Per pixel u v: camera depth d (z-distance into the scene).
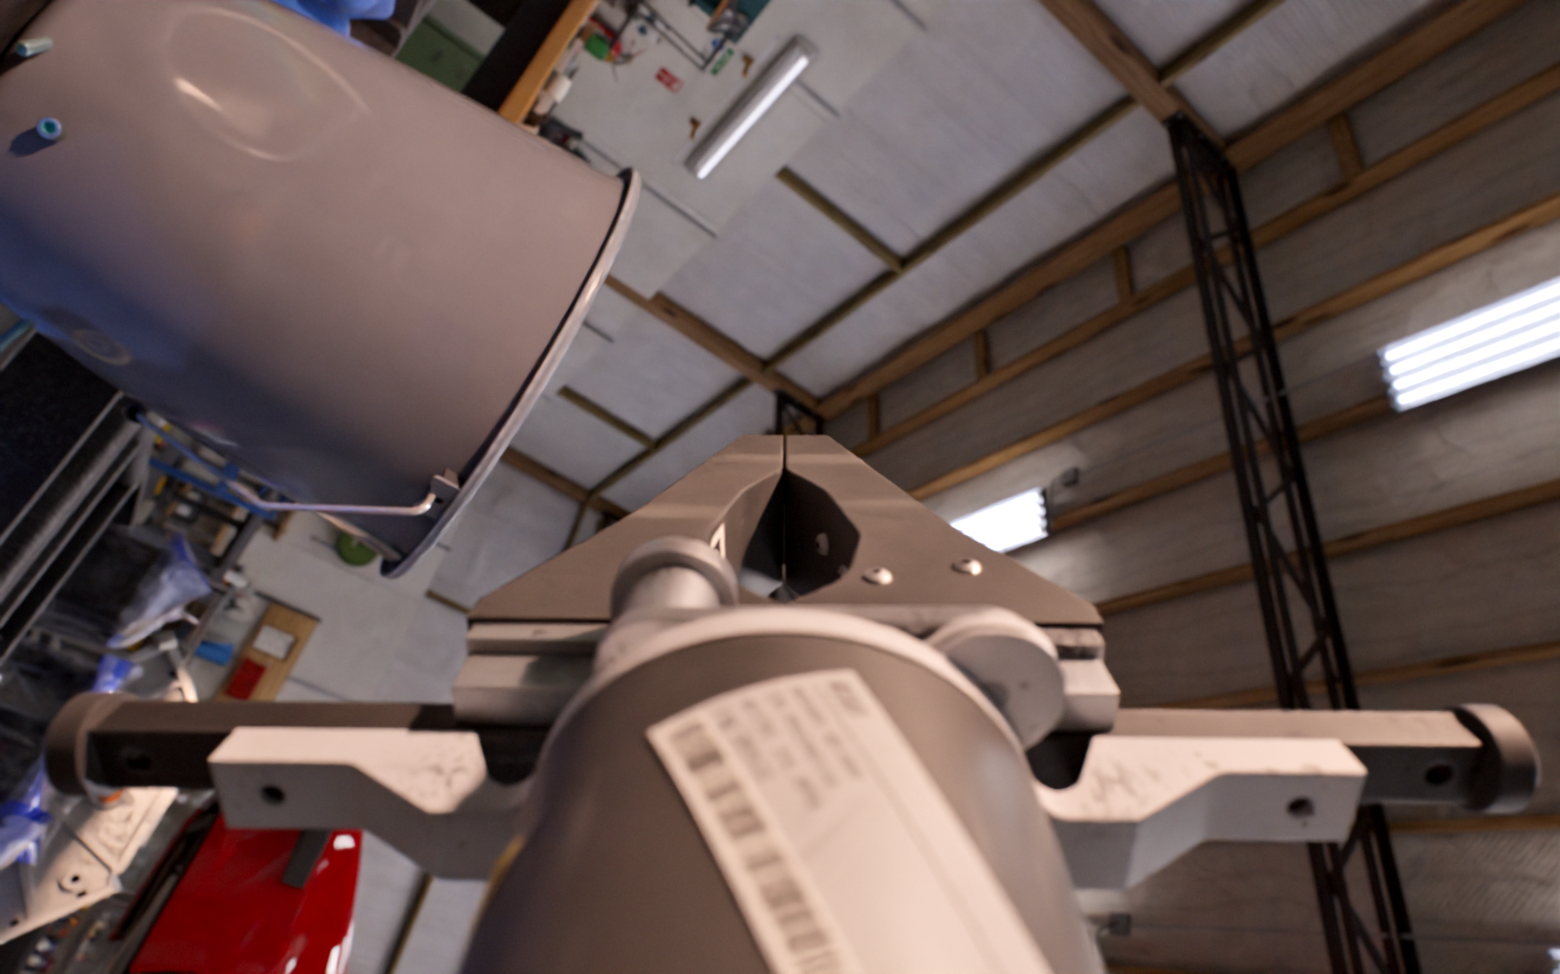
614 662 0.096
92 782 0.113
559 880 0.067
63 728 0.112
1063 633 0.120
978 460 6.319
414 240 0.459
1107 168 5.571
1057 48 5.050
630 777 0.074
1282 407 4.607
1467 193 4.293
